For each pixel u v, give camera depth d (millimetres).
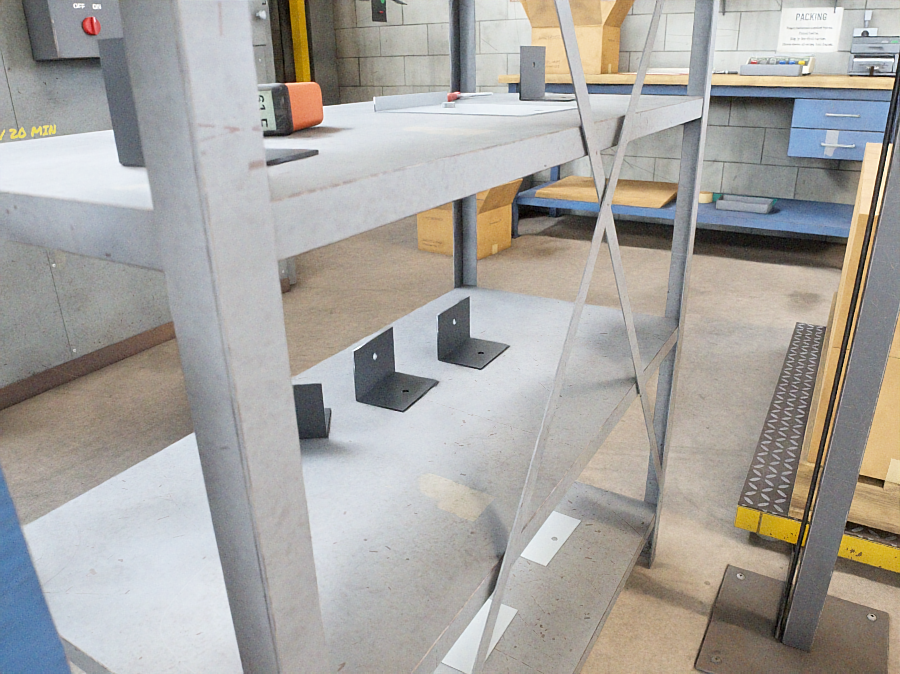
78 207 325
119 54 397
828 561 1095
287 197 315
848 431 1010
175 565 638
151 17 253
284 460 342
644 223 4275
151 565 638
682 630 1238
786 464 1558
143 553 654
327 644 548
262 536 338
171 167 275
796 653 1168
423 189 412
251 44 276
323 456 814
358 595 600
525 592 1148
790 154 3102
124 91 405
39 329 2156
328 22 4828
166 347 2541
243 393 309
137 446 1880
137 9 255
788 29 3536
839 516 1061
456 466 789
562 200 3778
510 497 731
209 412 321
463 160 447
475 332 1173
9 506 223
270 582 350
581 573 1187
